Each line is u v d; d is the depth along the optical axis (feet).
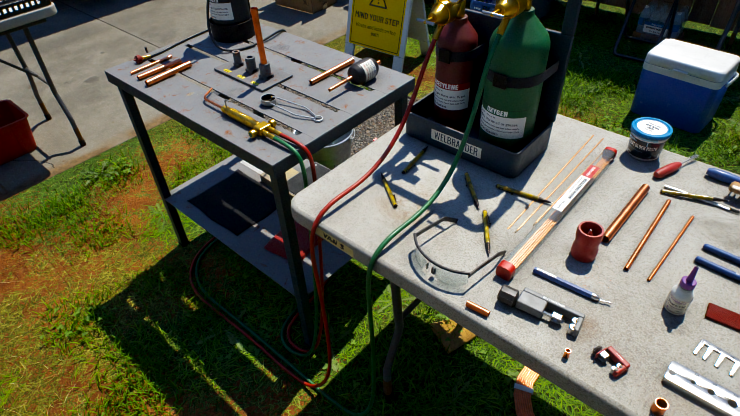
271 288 6.572
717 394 2.659
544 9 12.393
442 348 5.794
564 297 3.225
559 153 4.363
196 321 6.119
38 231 7.577
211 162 8.721
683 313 3.069
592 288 3.268
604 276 3.337
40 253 7.248
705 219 3.687
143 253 7.152
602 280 3.313
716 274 3.307
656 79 8.664
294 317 6.153
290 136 4.391
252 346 5.912
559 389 5.355
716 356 2.871
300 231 6.032
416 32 11.044
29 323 6.327
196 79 5.272
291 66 5.396
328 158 7.576
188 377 5.667
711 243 3.511
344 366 5.671
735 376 2.776
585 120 9.075
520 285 3.313
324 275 5.528
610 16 12.567
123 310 6.410
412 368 5.597
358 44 11.049
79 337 6.109
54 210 7.948
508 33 3.676
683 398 2.697
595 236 3.283
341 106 4.730
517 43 3.644
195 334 6.077
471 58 4.201
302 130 4.454
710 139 8.557
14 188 8.403
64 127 9.782
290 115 4.651
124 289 6.653
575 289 3.233
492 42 3.784
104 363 5.851
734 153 8.243
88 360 5.889
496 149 4.057
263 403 5.393
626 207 3.733
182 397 5.490
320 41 12.218
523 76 3.766
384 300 6.333
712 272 3.321
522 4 3.418
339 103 4.773
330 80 5.122
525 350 2.962
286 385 5.537
